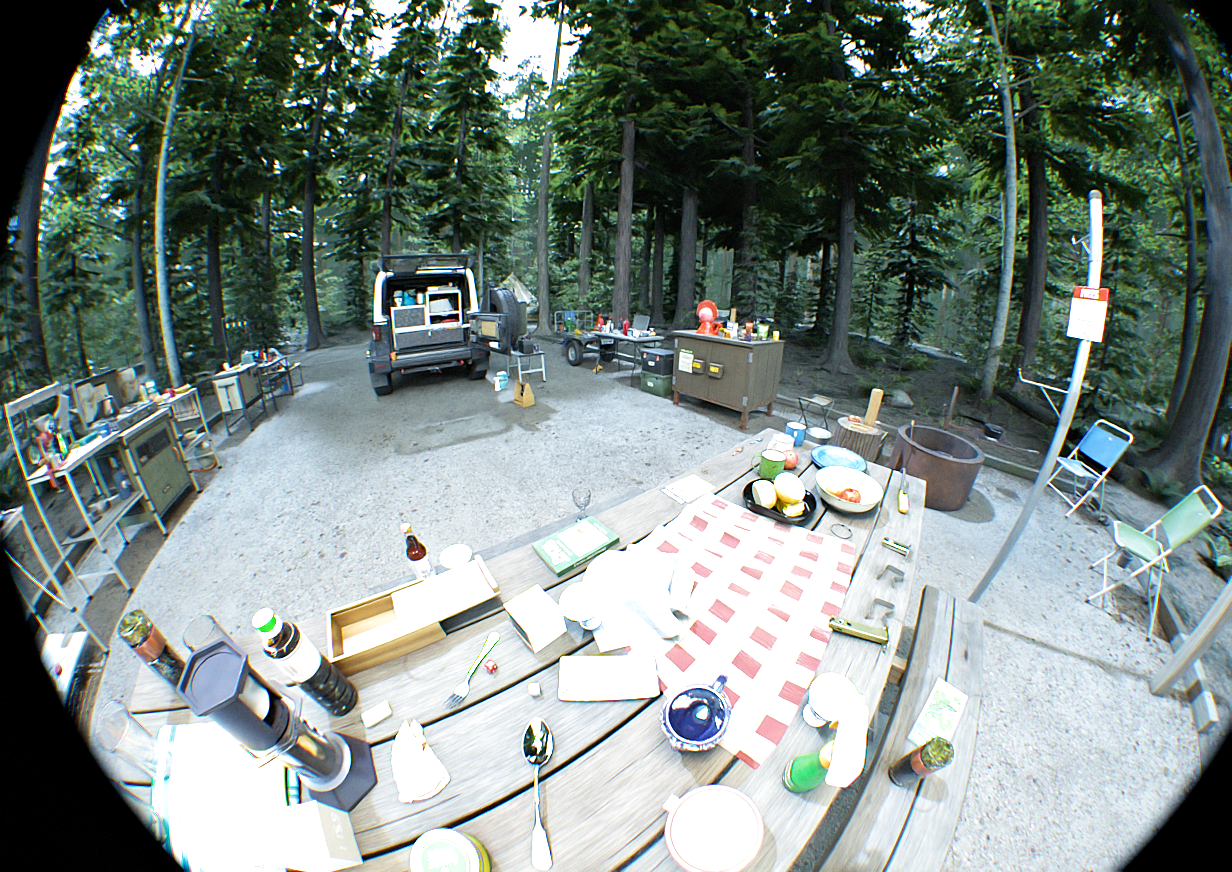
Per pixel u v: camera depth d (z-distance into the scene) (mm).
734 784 220
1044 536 1216
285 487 1486
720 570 627
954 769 225
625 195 8202
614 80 6006
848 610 488
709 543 714
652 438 3056
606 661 399
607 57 5779
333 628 300
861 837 175
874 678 336
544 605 445
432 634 378
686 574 589
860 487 887
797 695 338
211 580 567
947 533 1531
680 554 678
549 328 11172
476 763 215
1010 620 788
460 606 429
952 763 240
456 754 218
